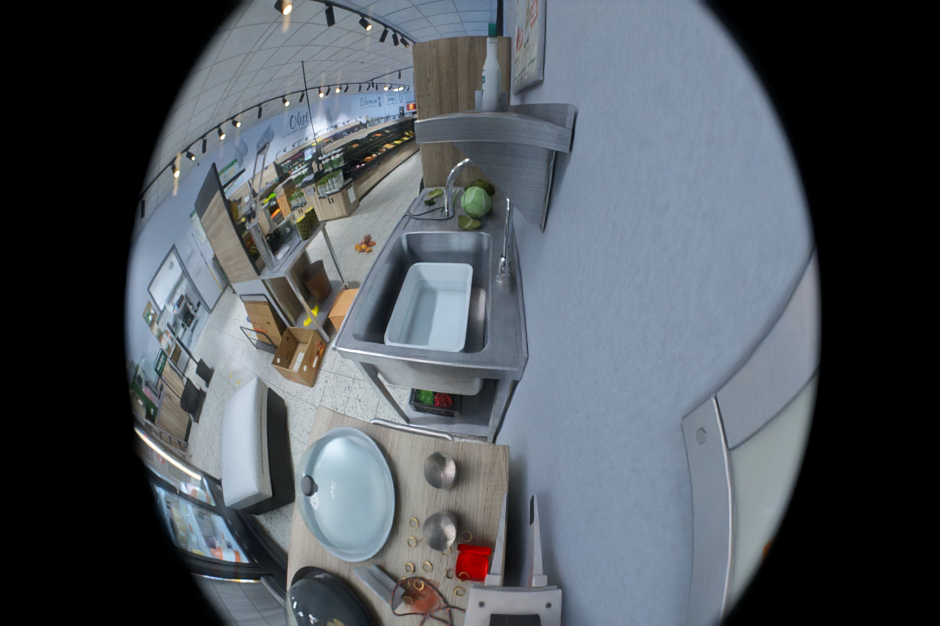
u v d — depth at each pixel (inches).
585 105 5.83
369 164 142.59
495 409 29.95
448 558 9.73
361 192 143.57
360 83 178.85
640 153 3.44
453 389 29.38
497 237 34.61
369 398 54.22
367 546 9.39
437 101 35.91
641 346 4.20
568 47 5.45
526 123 7.64
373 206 135.37
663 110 2.02
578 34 4.09
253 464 22.83
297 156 164.02
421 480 13.02
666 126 2.14
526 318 20.92
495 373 21.16
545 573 6.80
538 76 10.47
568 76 6.58
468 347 35.42
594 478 5.49
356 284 83.11
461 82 32.52
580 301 8.43
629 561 2.39
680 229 2.59
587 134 6.30
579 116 6.63
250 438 25.73
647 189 3.52
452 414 43.76
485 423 43.63
